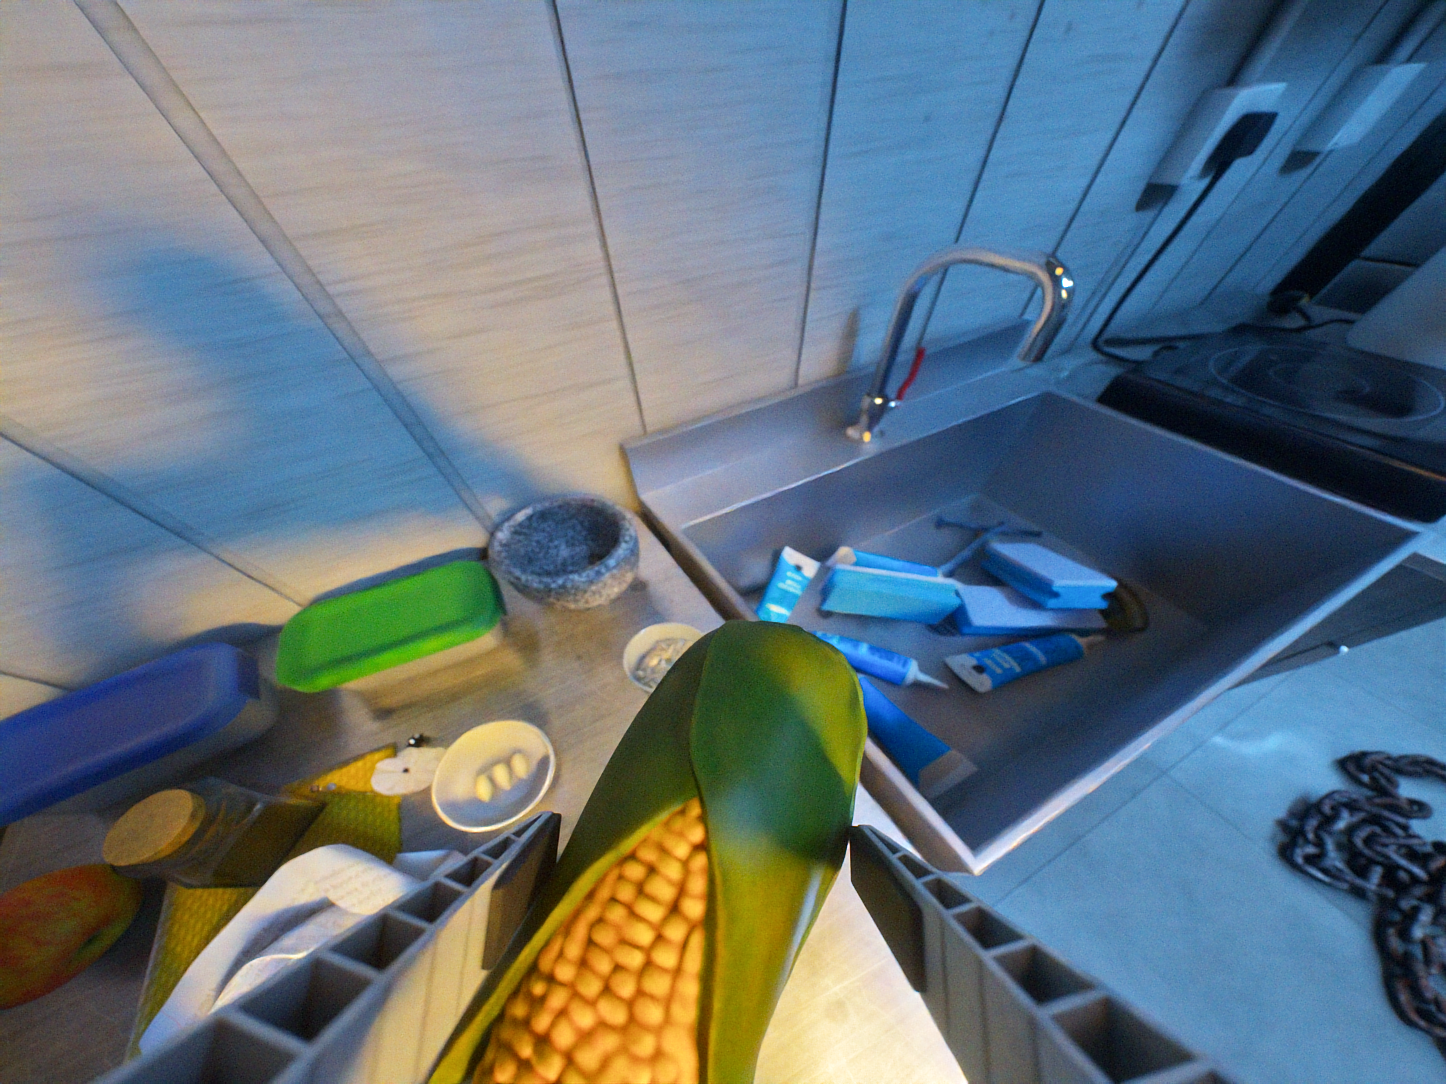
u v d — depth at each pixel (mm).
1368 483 479
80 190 220
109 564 348
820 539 675
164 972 283
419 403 363
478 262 312
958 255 378
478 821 320
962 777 485
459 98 253
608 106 283
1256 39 469
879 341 549
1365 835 870
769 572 680
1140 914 854
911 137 383
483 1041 77
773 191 365
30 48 189
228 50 210
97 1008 276
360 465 378
